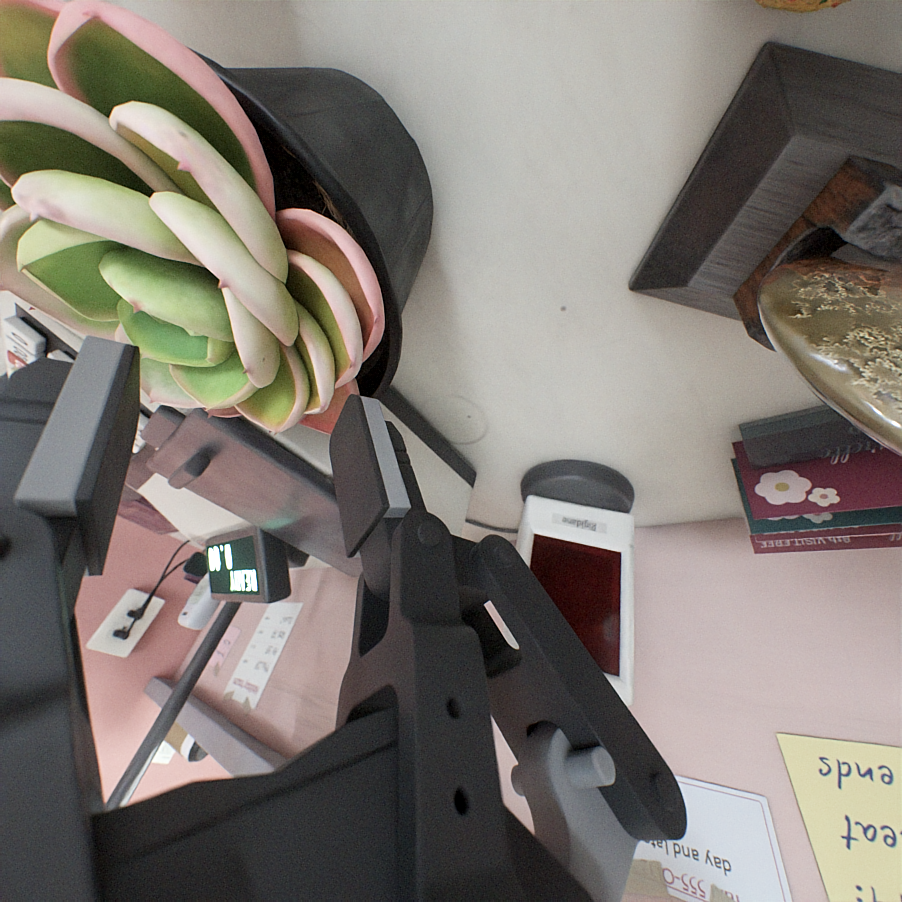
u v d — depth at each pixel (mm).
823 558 234
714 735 219
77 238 74
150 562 828
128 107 64
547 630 72
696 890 189
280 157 91
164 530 721
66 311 102
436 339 217
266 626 667
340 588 584
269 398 123
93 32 61
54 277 86
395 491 76
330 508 208
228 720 558
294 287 101
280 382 119
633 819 60
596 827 59
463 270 180
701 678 238
